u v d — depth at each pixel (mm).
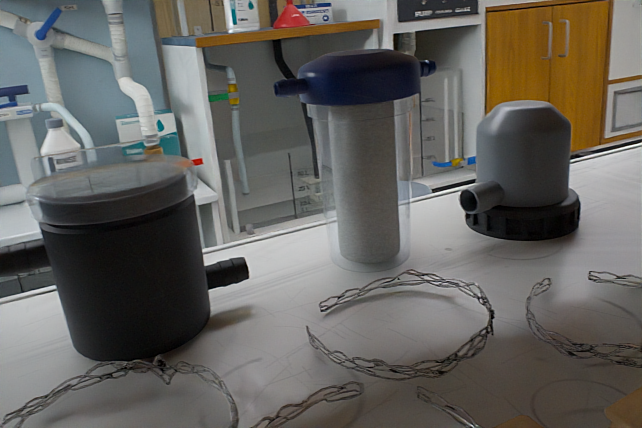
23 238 1564
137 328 439
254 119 2389
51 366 456
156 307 441
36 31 1902
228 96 1835
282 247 647
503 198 612
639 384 374
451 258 581
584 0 2251
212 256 640
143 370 439
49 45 1943
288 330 477
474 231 642
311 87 507
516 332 444
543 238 603
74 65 2058
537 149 585
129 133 2051
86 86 2092
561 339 430
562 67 2274
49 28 1906
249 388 407
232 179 1920
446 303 496
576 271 531
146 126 1769
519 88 2210
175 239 442
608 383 378
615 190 729
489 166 616
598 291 492
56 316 536
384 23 1940
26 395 422
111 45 2092
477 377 396
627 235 596
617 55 2411
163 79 2238
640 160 842
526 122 587
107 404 403
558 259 557
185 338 464
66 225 417
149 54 2155
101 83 2111
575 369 395
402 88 498
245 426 369
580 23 2255
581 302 478
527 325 452
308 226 696
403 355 428
